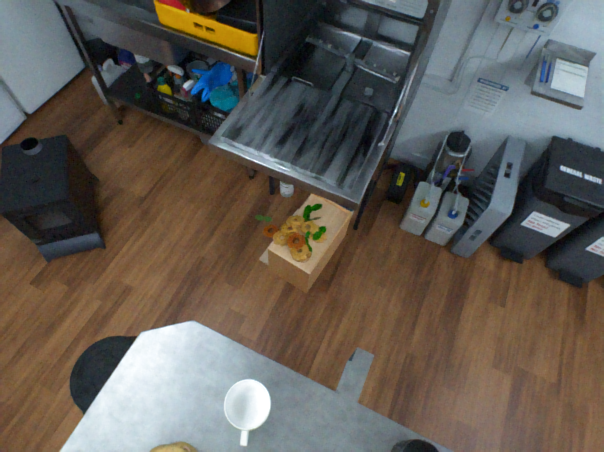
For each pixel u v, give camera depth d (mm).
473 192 2376
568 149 1846
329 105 1515
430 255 2226
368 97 1700
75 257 2138
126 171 2437
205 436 947
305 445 945
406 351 1954
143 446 932
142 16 1767
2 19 2192
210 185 2408
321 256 1914
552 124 1924
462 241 2096
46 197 1810
